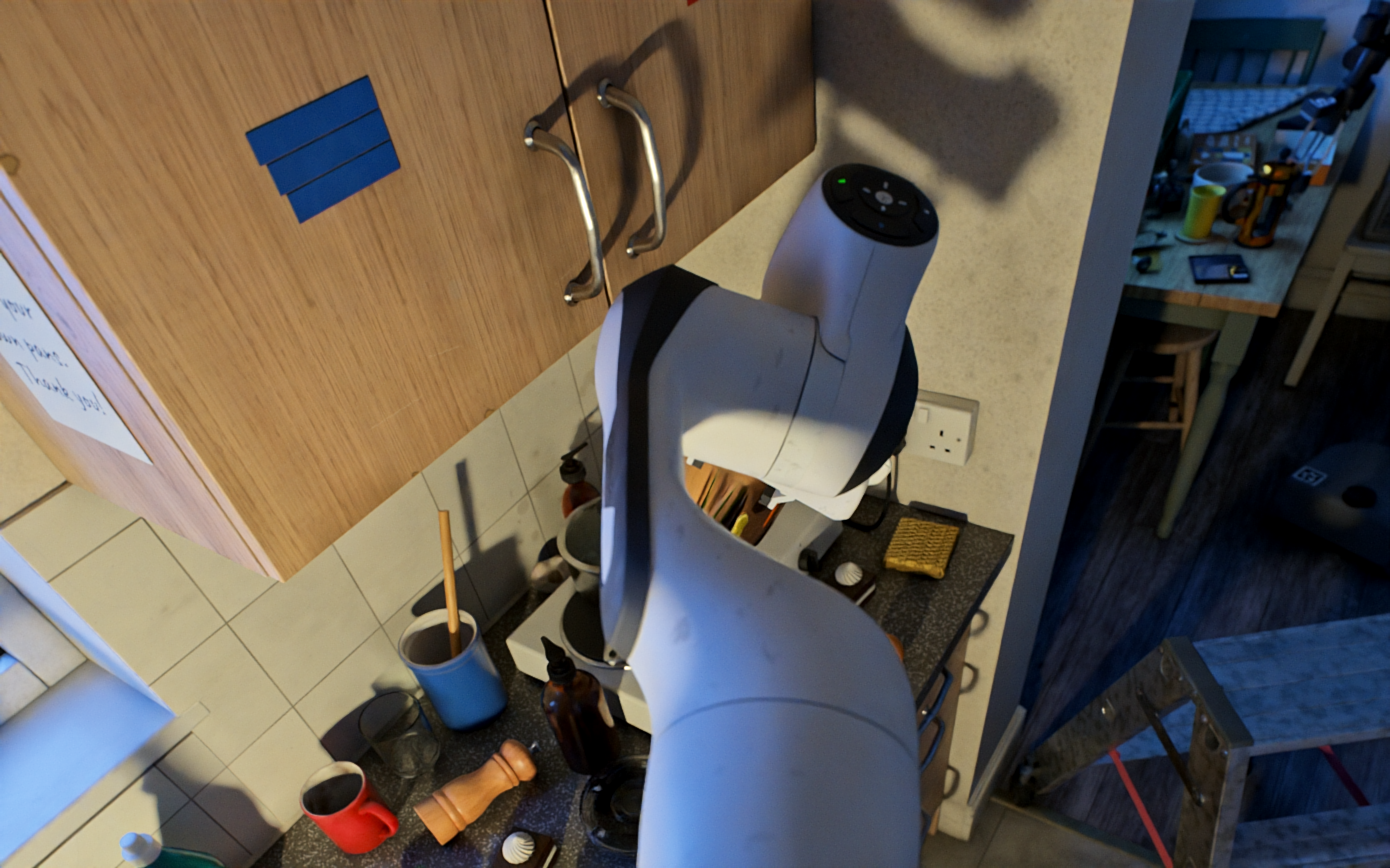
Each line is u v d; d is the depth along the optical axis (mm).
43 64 418
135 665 871
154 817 948
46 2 411
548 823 1057
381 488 673
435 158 611
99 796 886
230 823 1035
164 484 619
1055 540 1559
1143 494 2598
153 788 935
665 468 403
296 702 1053
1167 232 2122
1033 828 1945
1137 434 2782
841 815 292
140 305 489
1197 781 1252
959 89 908
